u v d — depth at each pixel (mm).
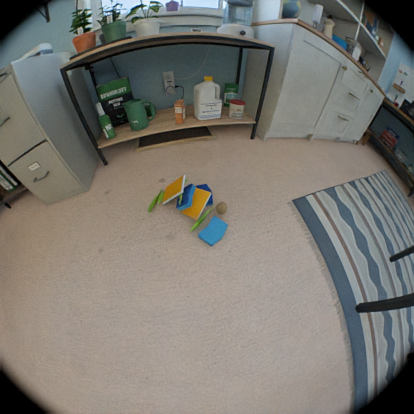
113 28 231
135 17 277
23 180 393
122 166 743
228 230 538
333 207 590
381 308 178
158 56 592
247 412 140
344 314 302
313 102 644
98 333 300
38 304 293
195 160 757
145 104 854
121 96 625
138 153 805
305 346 273
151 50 545
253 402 167
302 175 718
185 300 399
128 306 374
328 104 645
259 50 541
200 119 750
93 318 329
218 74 782
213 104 687
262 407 145
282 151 838
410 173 666
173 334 334
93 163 718
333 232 512
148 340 315
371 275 361
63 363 177
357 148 1079
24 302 268
